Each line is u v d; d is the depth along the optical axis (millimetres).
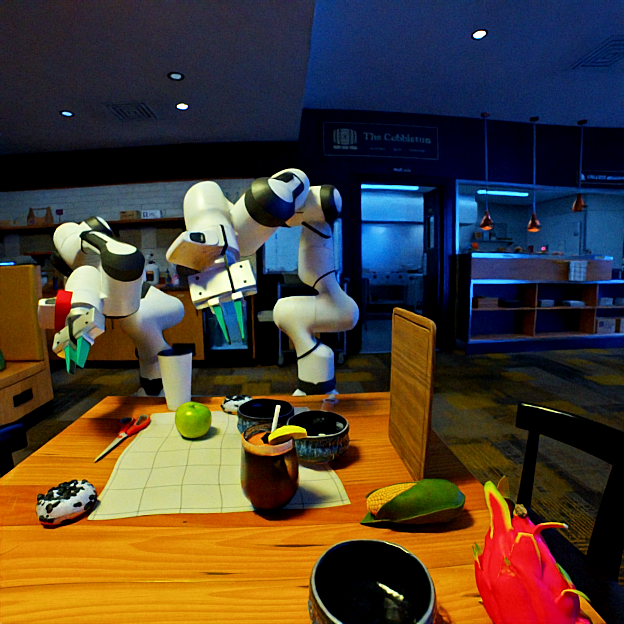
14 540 436
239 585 378
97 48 2117
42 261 4139
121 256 761
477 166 4285
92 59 2230
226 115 3332
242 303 615
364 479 592
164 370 867
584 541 1282
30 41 2032
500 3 2264
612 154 4341
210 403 947
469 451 2016
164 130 3624
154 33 2004
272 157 4167
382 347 4770
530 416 856
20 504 505
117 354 3788
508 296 4433
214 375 3633
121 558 411
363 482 583
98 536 446
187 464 641
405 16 2408
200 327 3795
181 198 4166
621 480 674
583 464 1790
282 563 411
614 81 3236
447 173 4280
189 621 334
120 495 537
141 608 347
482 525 460
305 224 1068
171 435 756
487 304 4186
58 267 1022
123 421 812
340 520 489
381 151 4194
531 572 293
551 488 1607
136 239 4199
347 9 2348
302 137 4152
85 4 1756
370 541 361
